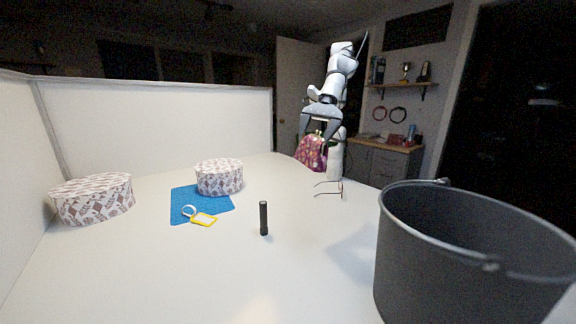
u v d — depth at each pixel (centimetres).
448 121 190.7
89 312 44.7
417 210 52.9
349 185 111.7
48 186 80.7
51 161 88.8
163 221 77.5
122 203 81.9
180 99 123.7
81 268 56.0
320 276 54.4
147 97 113.0
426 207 52.2
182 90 123.2
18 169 63.8
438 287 30.8
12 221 55.6
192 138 133.9
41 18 212.6
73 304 46.3
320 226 75.6
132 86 107.6
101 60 249.6
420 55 199.5
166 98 118.9
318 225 76.2
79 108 97.0
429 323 33.5
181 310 45.3
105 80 99.3
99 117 102.3
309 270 56.3
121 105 106.6
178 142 129.0
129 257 60.0
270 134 173.9
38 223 67.8
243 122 155.2
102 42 246.1
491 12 223.7
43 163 81.1
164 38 285.3
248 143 162.7
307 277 54.0
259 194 100.0
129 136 112.1
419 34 195.1
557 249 32.7
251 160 153.9
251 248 64.2
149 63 279.4
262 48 384.1
